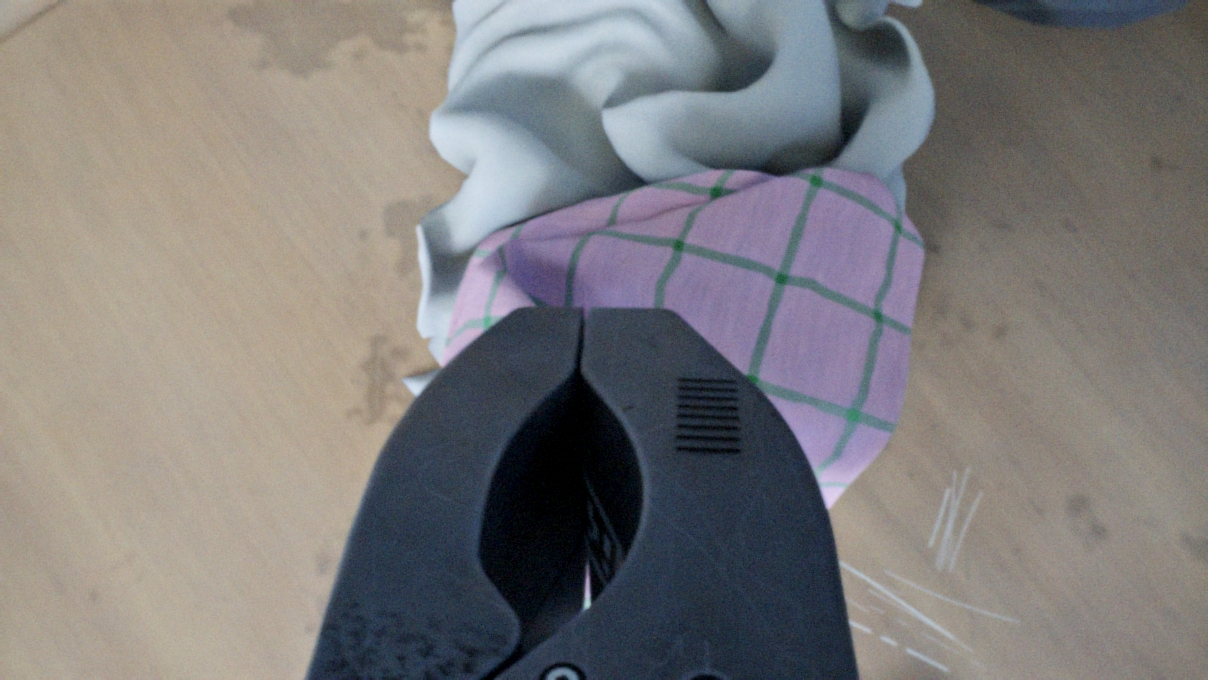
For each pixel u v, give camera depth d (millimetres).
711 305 231
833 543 130
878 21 277
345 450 288
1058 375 284
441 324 265
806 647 117
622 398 155
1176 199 291
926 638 274
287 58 308
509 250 252
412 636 119
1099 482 279
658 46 277
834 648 117
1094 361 284
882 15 299
